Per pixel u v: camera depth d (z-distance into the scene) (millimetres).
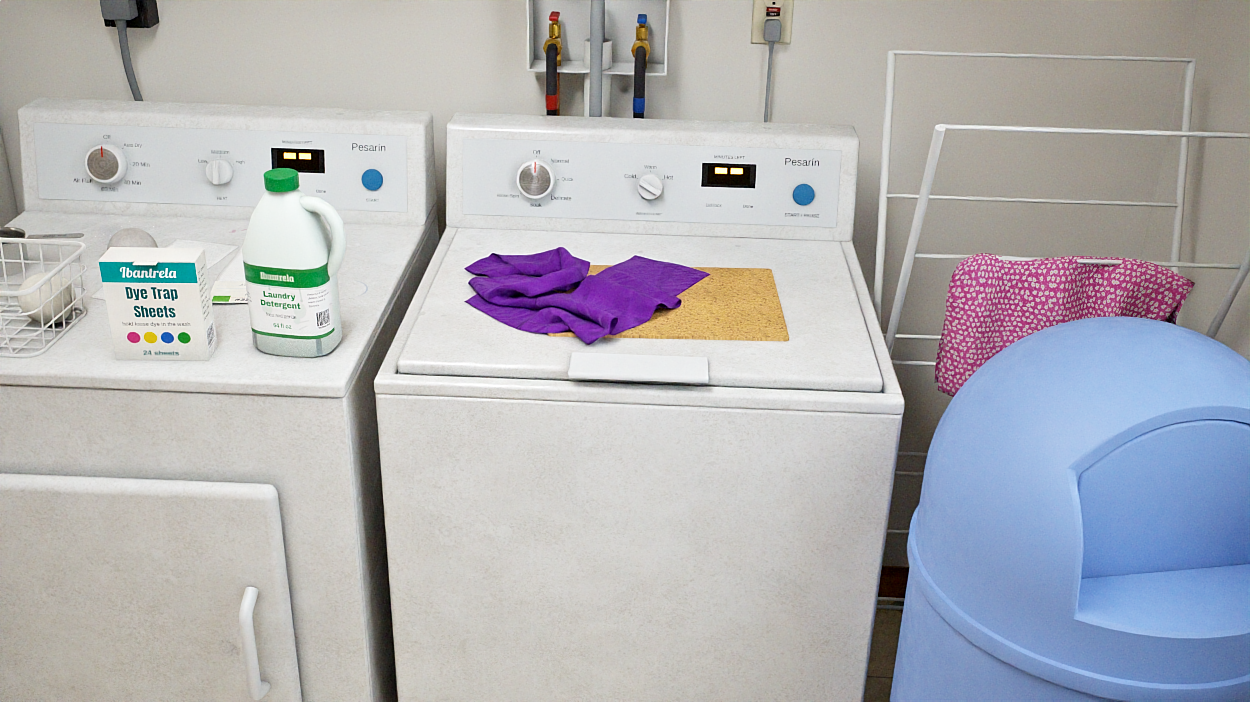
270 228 1606
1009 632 1434
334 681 1839
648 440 1646
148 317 1634
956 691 1527
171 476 1692
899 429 1624
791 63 2217
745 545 1712
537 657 1815
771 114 2260
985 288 1838
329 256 1639
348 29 2226
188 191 2124
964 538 1458
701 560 1727
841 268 1951
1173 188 2212
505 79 2253
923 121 2253
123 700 1827
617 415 1631
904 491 2599
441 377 1636
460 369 1641
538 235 2050
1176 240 2066
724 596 1752
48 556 1718
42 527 1697
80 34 2252
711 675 1815
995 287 1846
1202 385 1376
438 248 2034
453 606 1781
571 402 1628
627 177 2090
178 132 2103
